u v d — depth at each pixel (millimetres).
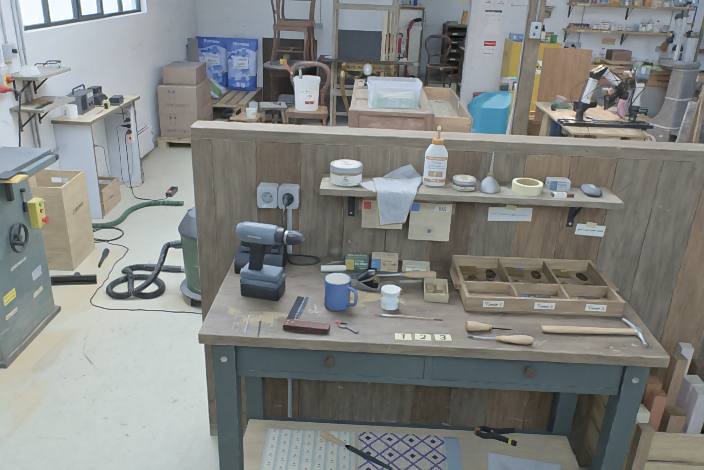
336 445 2261
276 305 1866
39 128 4236
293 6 7833
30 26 4171
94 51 5024
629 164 2058
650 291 2240
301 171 2105
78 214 3921
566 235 2165
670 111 7170
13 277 2986
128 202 5038
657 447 1979
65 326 3294
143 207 4940
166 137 6522
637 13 7734
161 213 4844
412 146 2058
